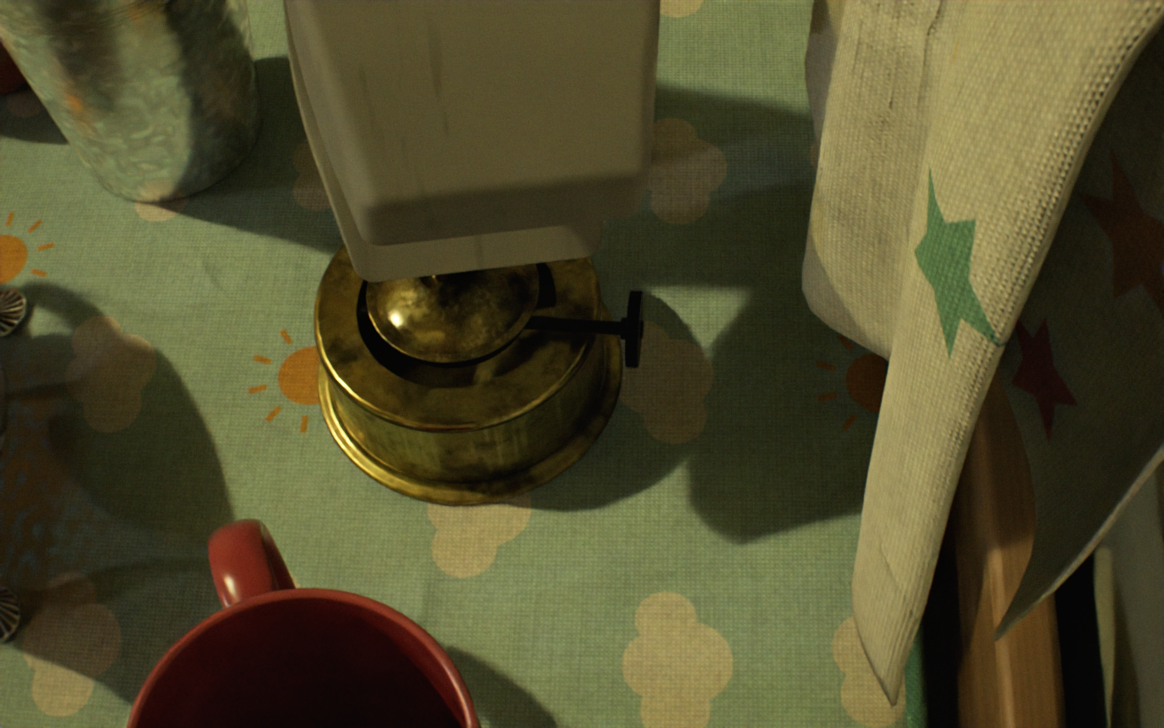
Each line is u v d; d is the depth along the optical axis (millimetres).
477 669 441
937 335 218
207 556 462
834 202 332
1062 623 457
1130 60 140
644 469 473
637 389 488
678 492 469
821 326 497
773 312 500
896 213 314
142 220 529
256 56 568
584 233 390
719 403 484
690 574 455
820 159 329
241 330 505
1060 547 294
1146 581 374
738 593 451
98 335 505
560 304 459
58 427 487
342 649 379
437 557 461
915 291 224
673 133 542
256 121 538
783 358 491
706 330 498
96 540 465
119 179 521
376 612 348
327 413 484
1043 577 291
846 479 469
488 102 319
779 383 487
